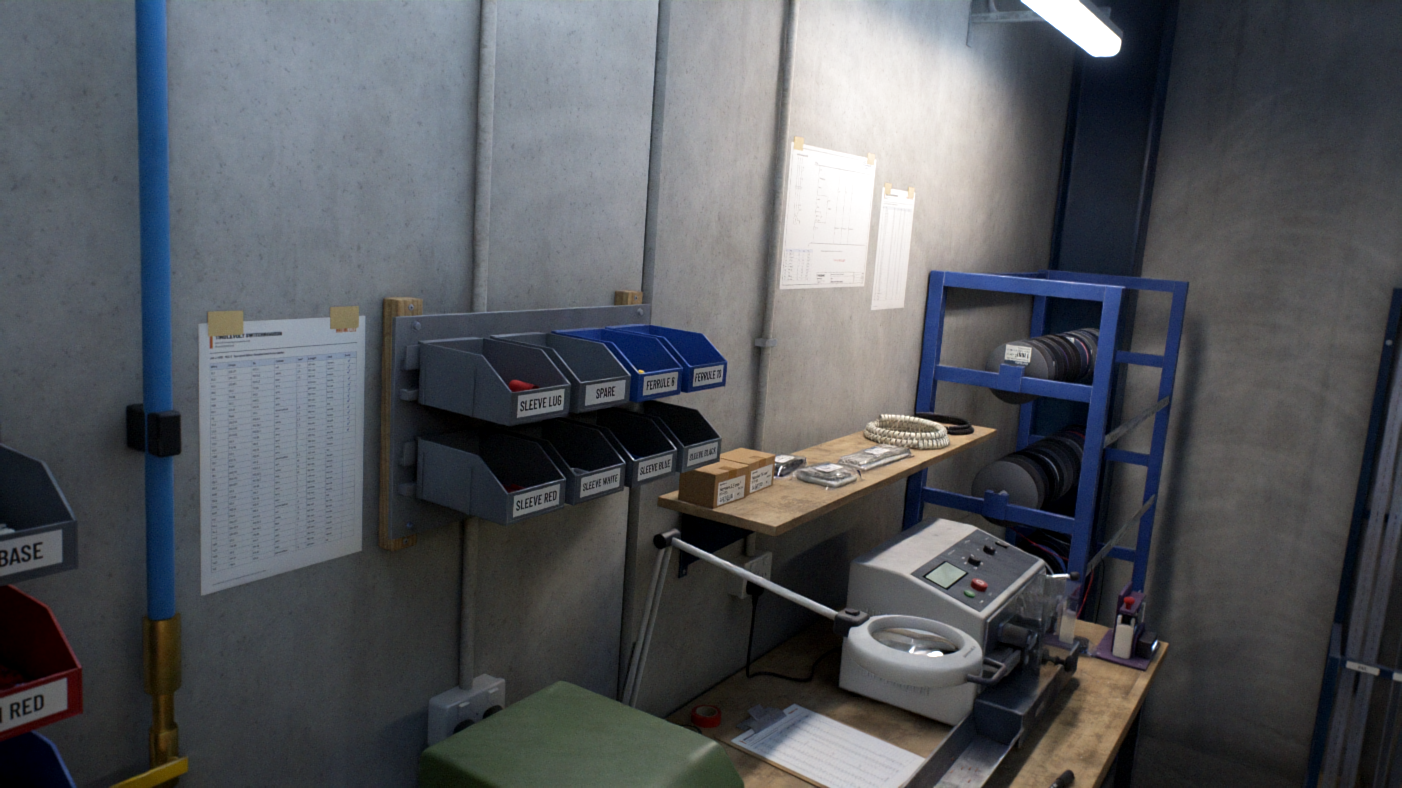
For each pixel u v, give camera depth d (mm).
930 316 2790
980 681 1307
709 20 1739
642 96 1616
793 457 2036
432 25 1249
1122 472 3890
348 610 1274
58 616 980
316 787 1273
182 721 1106
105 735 1036
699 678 2049
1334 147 3417
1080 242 3807
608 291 1617
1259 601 3676
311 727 1253
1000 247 3288
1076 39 2570
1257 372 3607
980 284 2705
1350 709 3554
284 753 1225
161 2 926
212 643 1122
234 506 1119
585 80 1498
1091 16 2450
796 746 1857
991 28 2913
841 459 2087
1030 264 3608
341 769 1303
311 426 1187
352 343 1218
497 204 1385
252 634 1163
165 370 978
